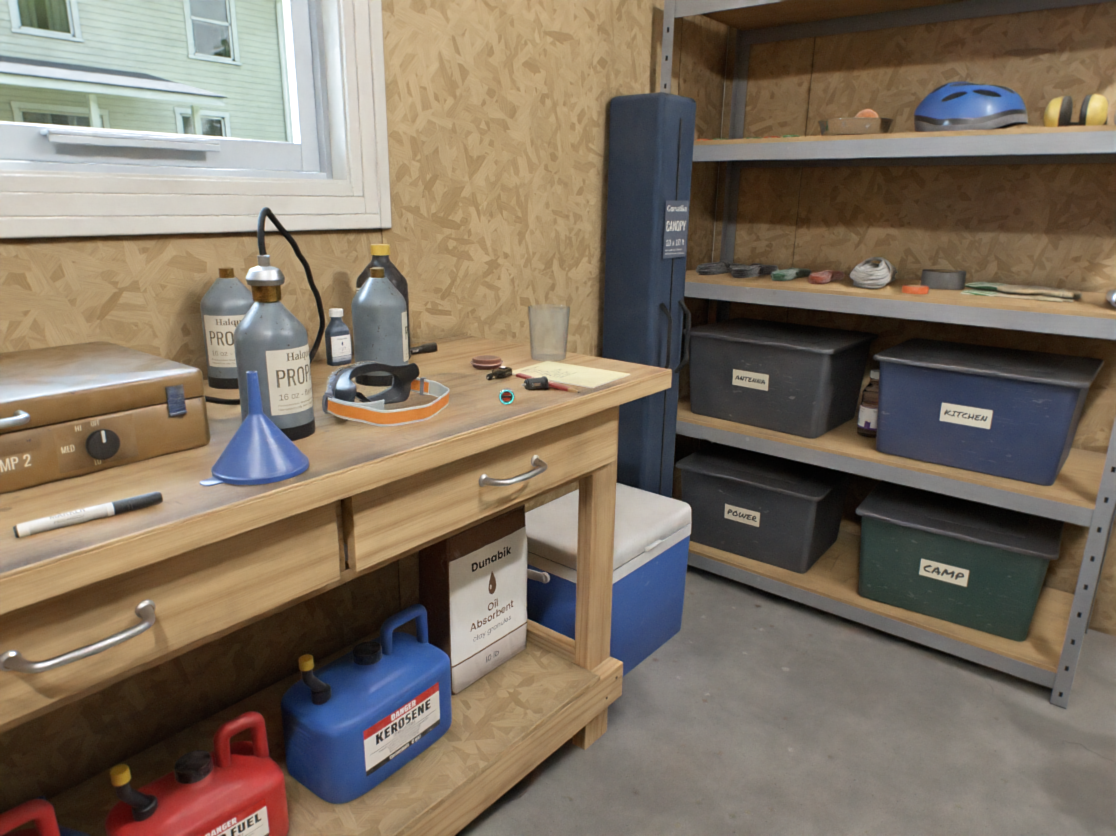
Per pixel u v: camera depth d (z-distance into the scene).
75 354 1.102
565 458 1.399
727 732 1.845
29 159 1.204
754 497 2.439
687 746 1.796
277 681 1.679
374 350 1.368
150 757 1.426
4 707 0.749
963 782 1.696
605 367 1.570
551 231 2.107
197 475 0.939
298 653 1.709
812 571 2.439
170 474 0.941
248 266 1.446
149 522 0.803
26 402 0.868
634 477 2.379
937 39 2.244
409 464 1.048
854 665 2.119
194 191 1.334
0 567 0.702
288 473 0.930
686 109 2.142
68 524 0.788
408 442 1.075
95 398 0.923
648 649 2.134
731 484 2.477
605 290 2.307
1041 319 1.805
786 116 2.565
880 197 2.433
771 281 2.301
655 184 2.122
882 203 2.433
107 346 1.162
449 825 1.369
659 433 2.375
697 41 2.491
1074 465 2.089
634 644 2.062
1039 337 2.240
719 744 1.804
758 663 2.122
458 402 1.288
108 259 1.257
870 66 2.372
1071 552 2.305
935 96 1.985
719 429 2.414
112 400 0.939
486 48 1.801
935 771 1.728
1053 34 2.071
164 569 0.848
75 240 1.215
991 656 2.037
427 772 1.399
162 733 1.491
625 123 2.142
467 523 1.224
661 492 2.459
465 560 1.559
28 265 1.172
